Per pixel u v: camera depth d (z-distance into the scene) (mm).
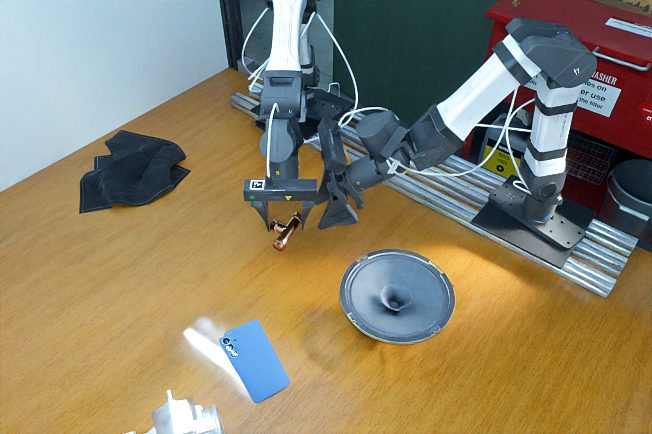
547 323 983
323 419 855
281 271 1066
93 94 1299
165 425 762
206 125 1410
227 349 939
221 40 1547
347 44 2740
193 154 1325
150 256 1093
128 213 1179
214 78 1573
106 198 1202
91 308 1003
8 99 1143
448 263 1082
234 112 1452
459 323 982
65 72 1217
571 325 980
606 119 1620
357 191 977
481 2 2023
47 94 1207
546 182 1008
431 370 916
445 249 1109
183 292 1029
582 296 1026
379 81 2684
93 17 1209
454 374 911
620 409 868
